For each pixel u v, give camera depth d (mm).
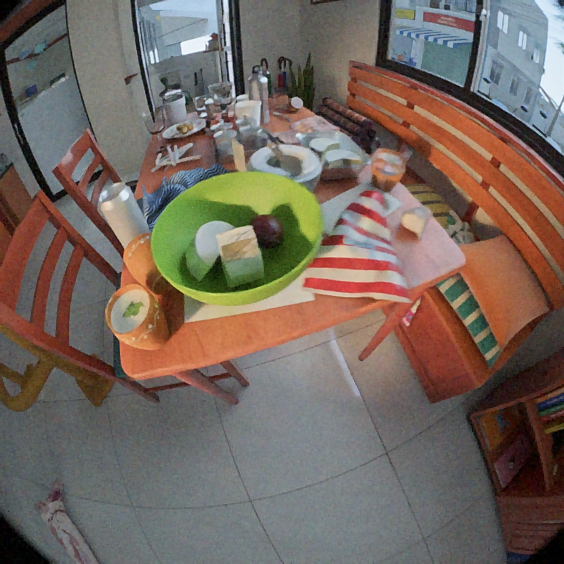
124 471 680
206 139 779
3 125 869
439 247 468
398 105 1067
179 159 665
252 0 1244
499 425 674
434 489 634
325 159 572
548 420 388
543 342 610
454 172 914
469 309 638
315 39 1503
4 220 1248
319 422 901
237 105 718
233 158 652
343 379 1012
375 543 499
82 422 785
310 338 1134
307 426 892
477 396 882
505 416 692
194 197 411
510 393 617
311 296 404
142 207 555
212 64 3481
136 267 357
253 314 386
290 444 844
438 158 976
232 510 642
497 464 551
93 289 1284
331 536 555
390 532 528
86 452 686
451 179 950
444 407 882
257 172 417
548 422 383
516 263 576
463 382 643
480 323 602
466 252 641
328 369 1043
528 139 508
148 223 501
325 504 666
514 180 644
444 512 534
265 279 409
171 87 3324
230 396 823
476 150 779
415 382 977
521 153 559
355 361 1060
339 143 636
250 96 748
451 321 699
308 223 396
